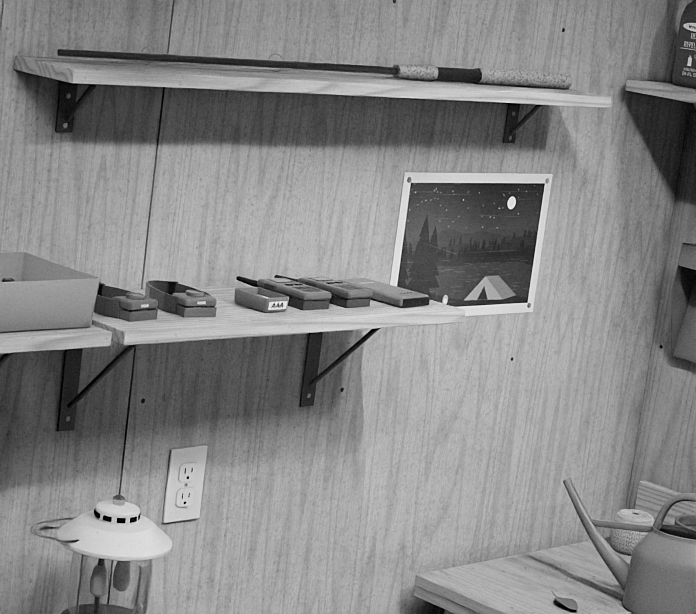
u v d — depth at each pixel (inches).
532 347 136.35
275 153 115.95
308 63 113.00
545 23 129.77
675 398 144.61
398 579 132.14
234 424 118.58
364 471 127.43
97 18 104.98
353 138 120.05
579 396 141.26
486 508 136.86
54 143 104.90
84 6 104.22
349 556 128.27
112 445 112.38
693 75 135.03
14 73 102.14
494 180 129.66
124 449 113.12
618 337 142.88
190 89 110.47
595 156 136.43
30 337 95.83
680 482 144.60
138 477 114.27
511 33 127.71
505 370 134.90
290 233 118.23
